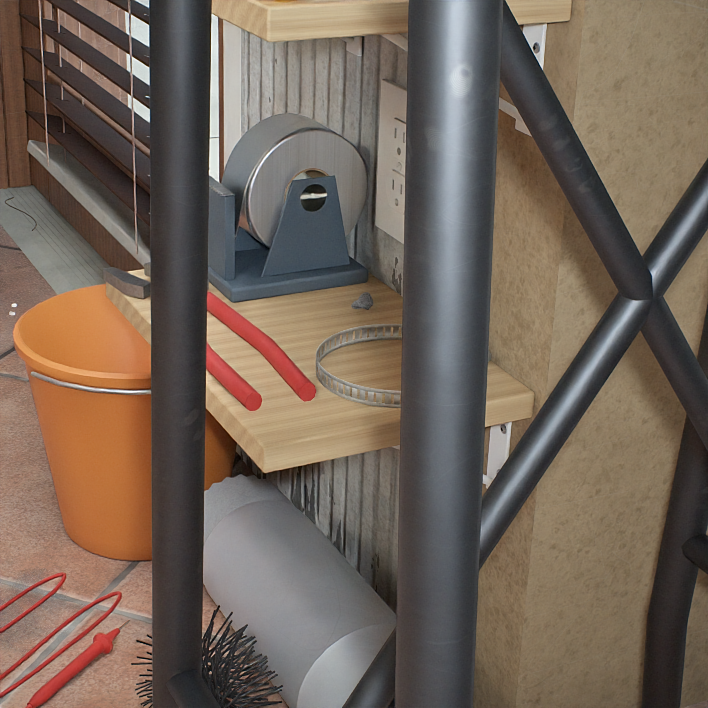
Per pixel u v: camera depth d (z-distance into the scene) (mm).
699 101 888
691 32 864
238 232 1117
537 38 863
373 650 997
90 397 1188
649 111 873
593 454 964
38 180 2190
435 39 369
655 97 871
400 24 784
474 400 408
